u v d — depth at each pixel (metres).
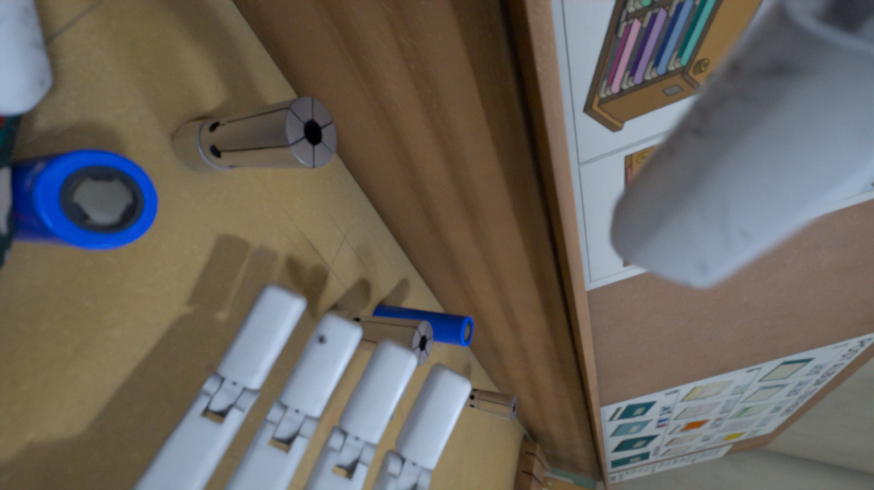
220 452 0.103
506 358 0.397
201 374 0.152
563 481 0.701
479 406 0.355
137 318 0.132
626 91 0.150
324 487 0.107
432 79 0.158
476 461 0.440
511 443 0.574
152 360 0.136
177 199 0.142
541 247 0.226
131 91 0.128
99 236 0.069
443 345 0.351
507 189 0.196
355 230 0.234
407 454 0.117
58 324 0.113
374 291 0.253
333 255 0.217
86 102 0.117
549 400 0.469
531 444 0.622
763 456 0.921
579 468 0.786
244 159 0.127
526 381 0.438
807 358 0.418
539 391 0.453
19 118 0.075
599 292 0.256
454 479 0.384
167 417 0.141
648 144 0.171
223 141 0.127
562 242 0.198
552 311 0.285
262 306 0.112
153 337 0.136
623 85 0.148
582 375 0.369
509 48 0.138
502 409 0.343
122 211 0.072
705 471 0.940
